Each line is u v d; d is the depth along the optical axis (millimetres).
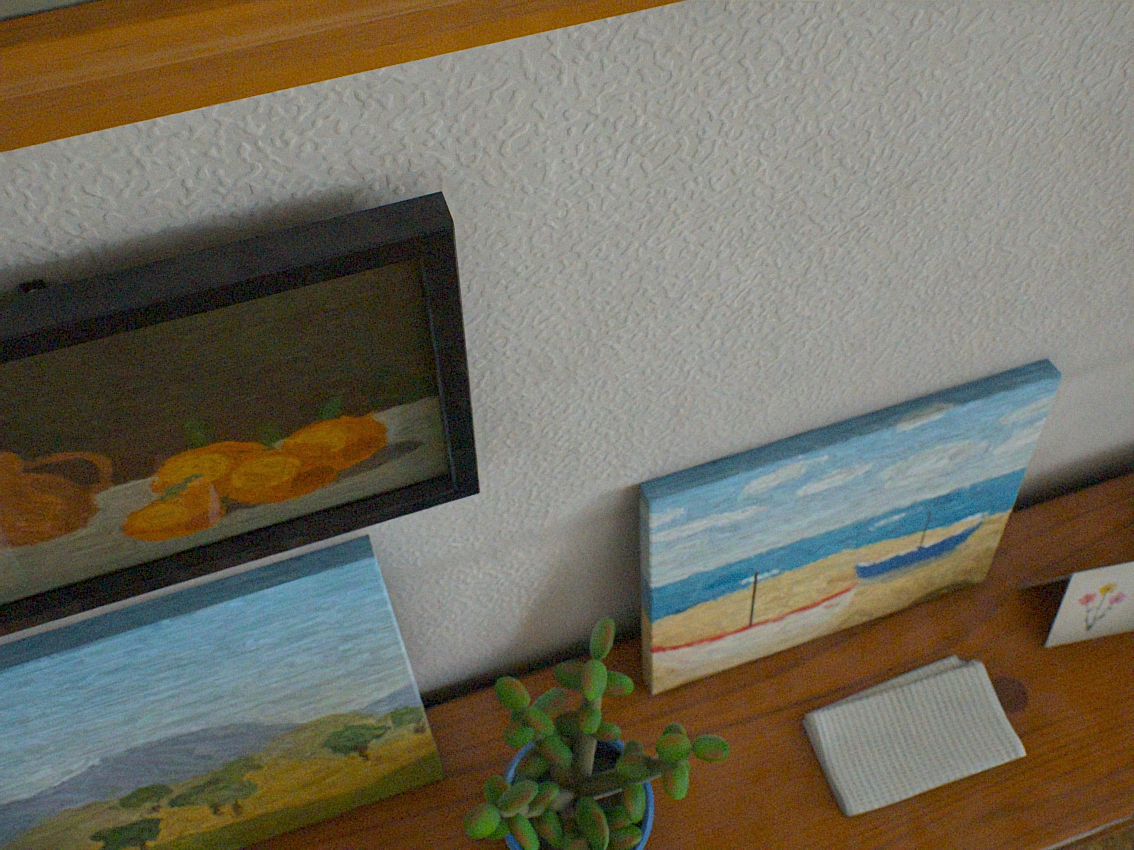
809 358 628
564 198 447
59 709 611
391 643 673
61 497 479
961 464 764
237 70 320
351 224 391
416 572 684
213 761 697
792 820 802
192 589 604
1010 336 694
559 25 344
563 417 590
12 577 524
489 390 544
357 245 386
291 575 606
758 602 803
